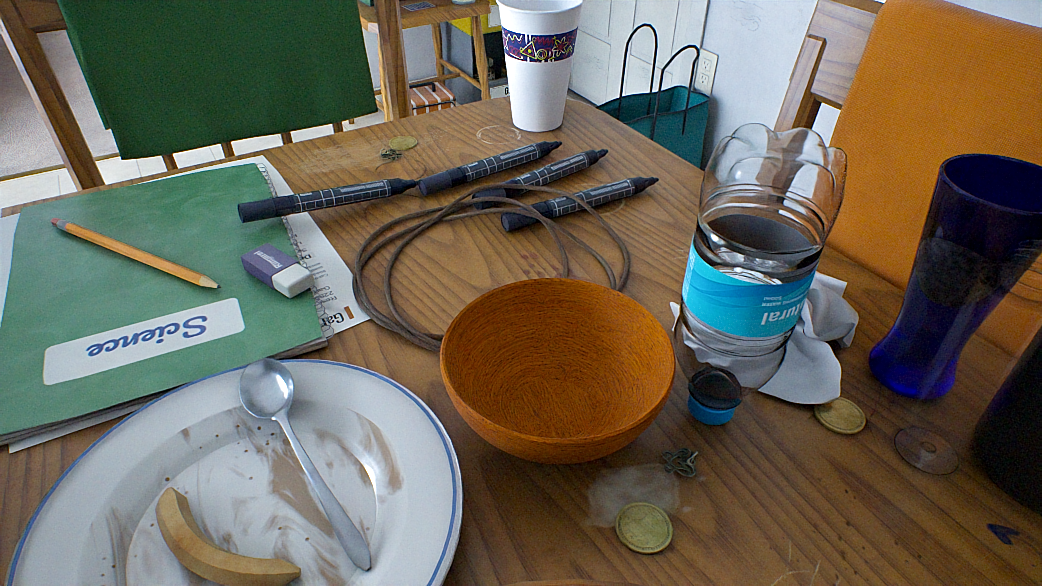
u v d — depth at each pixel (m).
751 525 0.320
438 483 0.317
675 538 0.315
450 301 0.453
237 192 0.550
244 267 0.462
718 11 1.788
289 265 0.448
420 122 0.678
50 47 3.078
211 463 0.339
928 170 0.446
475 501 0.330
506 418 0.358
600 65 2.448
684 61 1.939
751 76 1.761
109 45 0.662
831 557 0.307
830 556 0.308
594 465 0.347
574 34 0.609
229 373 0.372
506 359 0.383
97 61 0.664
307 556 0.299
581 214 0.541
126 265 0.470
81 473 0.320
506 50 0.622
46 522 0.299
